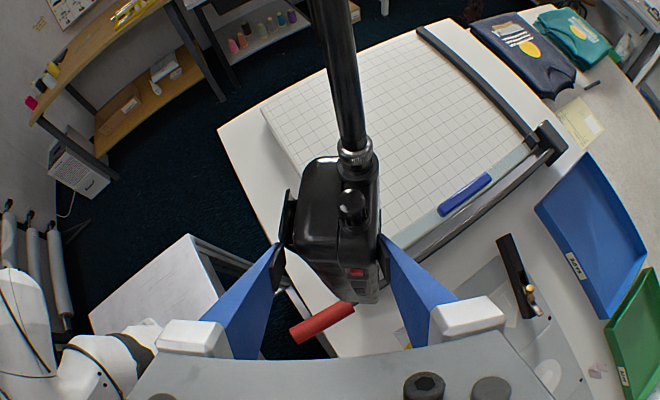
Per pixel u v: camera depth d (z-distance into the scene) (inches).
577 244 18.84
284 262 5.81
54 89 36.12
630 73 63.50
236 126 25.46
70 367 8.62
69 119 61.48
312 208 5.10
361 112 3.94
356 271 5.03
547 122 19.80
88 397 7.84
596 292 15.95
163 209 63.09
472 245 20.07
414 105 22.90
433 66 24.32
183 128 70.98
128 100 65.21
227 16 73.20
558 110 27.04
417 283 3.37
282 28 70.02
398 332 18.51
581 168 21.05
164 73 65.31
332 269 5.46
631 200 22.32
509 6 81.04
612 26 59.73
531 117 23.39
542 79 27.18
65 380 7.56
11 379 3.85
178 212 62.40
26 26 29.21
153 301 19.44
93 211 65.44
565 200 20.25
